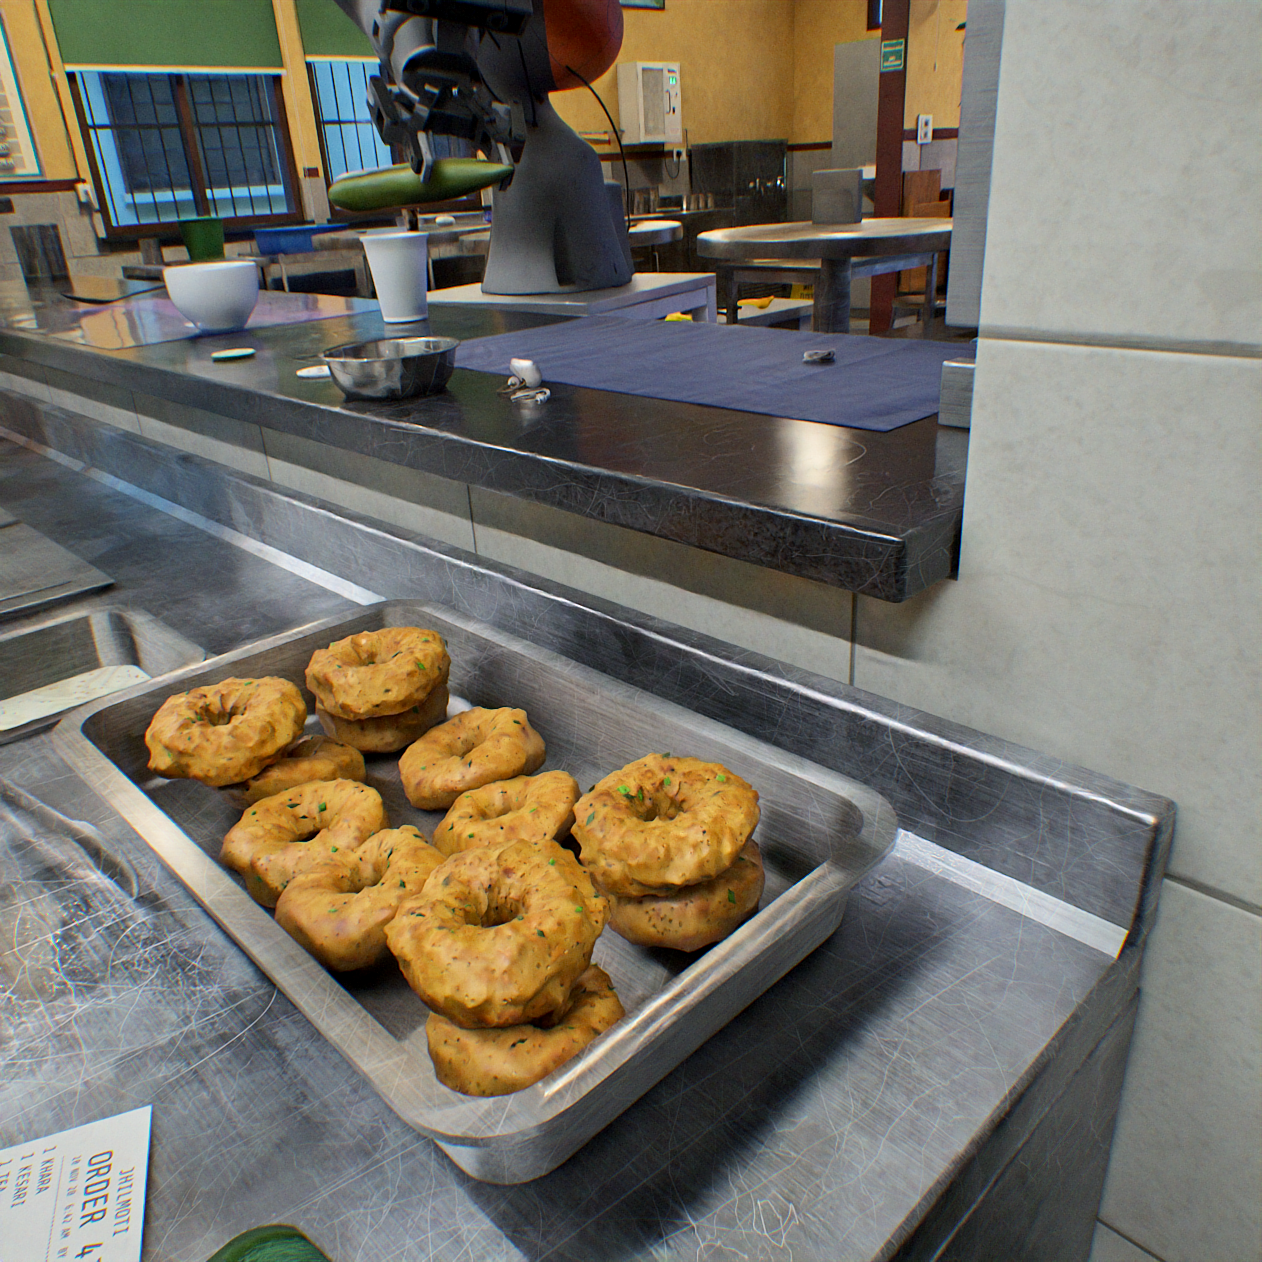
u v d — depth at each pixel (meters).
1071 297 0.356
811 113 8.222
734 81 7.787
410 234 1.089
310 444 0.813
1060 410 0.372
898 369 0.690
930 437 0.525
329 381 0.776
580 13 1.394
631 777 0.415
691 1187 0.312
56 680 0.759
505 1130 0.276
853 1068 0.350
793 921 0.345
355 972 0.404
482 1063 0.323
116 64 4.931
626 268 1.610
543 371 0.759
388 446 0.645
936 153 5.651
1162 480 0.354
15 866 0.484
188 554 0.890
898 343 0.771
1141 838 0.375
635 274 1.749
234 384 0.789
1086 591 0.387
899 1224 0.298
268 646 0.578
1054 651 0.405
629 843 0.378
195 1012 0.391
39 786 0.549
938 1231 0.312
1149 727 0.386
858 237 2.241
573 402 0.655
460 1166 0.316
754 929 0.342
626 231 1.688
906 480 0.458
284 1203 0.315
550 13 1.384
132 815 0.427
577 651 0.595
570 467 0.521
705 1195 0.310
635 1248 0.296
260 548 0.880
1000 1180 0.344
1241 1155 0.417
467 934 0.336
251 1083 0.358
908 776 0.445
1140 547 0.367
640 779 0.414
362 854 0.436
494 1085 0.320
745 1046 0.361
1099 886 0.394
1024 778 0.403
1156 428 0.350
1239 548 0.343
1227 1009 0.401
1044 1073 0.348
